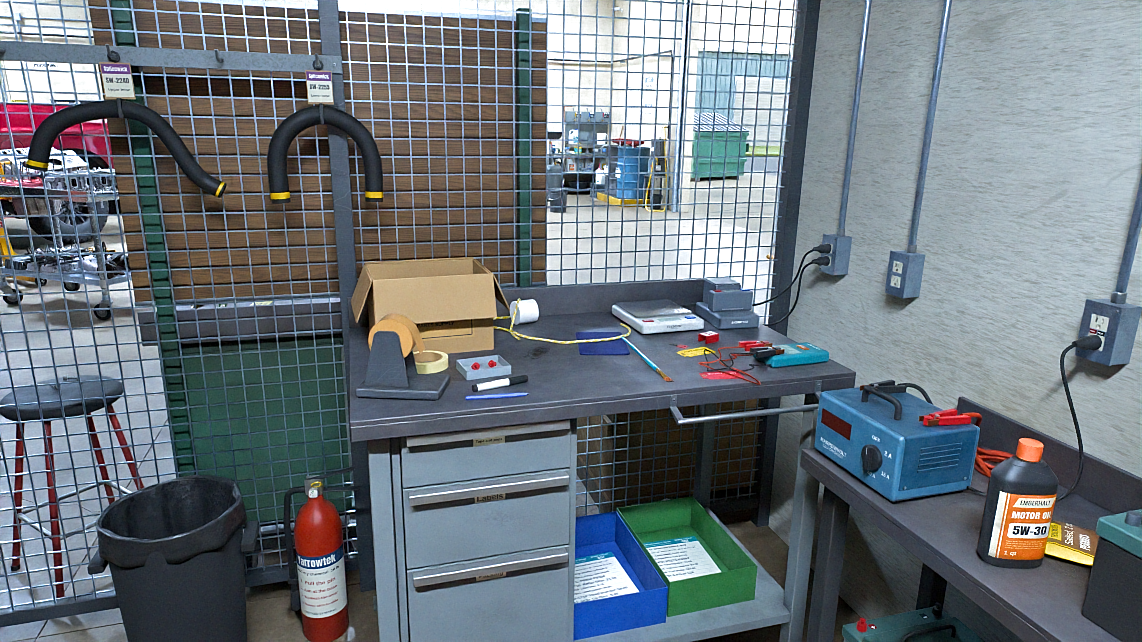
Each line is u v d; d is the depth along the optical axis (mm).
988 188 1726
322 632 2114
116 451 3301
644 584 2096
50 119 1736
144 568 1762
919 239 1943
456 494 1582
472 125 2195
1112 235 1456
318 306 2207
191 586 1816
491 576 1691
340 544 2098
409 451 1552
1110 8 1436
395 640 1671
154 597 1791
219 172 1938
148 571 1766
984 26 1712
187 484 2036
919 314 1960
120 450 3311
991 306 1738
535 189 2302
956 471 1489
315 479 2041
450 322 1860
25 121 7619
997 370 1733
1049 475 1226
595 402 1605
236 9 1944
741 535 2706
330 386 2291
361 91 2082
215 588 1866
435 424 1509
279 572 2263
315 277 2178
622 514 2333
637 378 1722
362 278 1911
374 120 2018
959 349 1838
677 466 2764
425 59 2011
